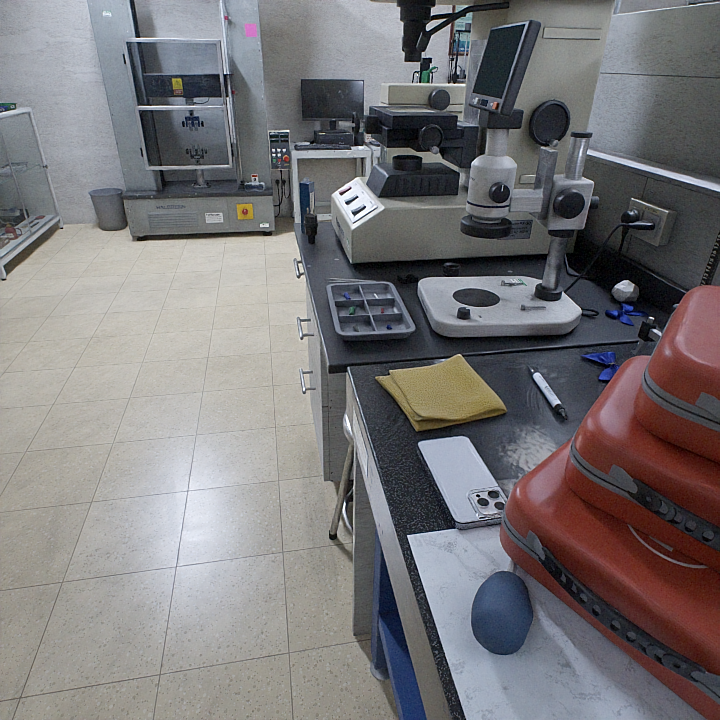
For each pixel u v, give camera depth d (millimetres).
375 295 1121
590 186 921
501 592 447
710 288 498
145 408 2114
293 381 2307
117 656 1238
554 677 434
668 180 1076
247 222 4094
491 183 900
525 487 496
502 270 1290
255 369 2392
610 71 1429
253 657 1240
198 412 2095
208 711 1136
